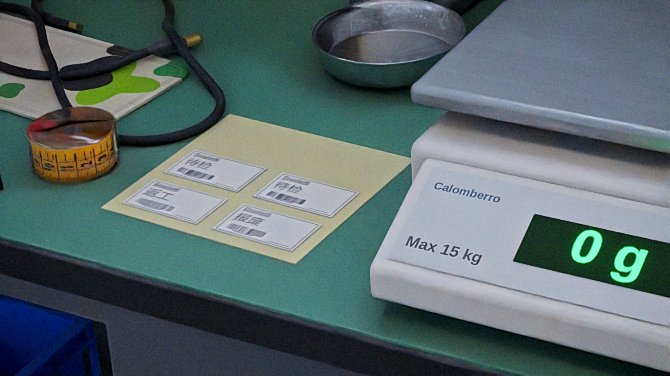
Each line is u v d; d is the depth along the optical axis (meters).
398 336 0.975
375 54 1.276
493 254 0.956
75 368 1.851
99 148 1.148
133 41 1.343
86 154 1.143
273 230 1.080
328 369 1.048
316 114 1.217
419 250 0.971
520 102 0.993
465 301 0.950
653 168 0.972
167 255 1.065
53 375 1.799
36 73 1.282
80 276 1.074
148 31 1.358
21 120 1.236
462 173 0.995
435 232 0.975
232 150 1.177
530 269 0.943
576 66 1.029
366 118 1.208
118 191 1.138
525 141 1.008
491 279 0.946
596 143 1.001
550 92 1.001
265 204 1.110
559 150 0.996
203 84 1.270
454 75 1.028
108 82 1.275
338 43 1.296
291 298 1.015
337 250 1.058
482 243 0.962
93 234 1.092
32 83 1.281
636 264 0.927
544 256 0.945
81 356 1.857
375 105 1.224
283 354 1.061
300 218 1.093
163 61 1.301
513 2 1.115
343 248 1.060
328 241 1.068
